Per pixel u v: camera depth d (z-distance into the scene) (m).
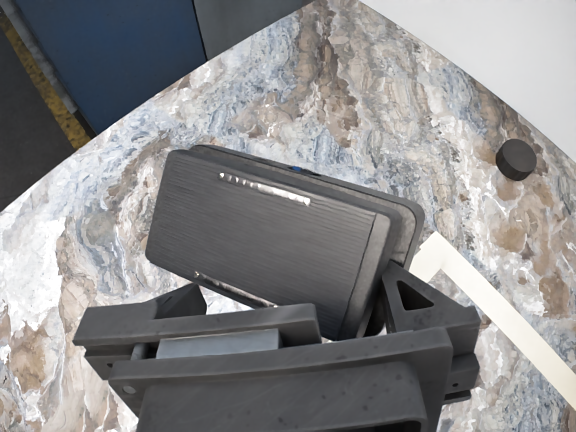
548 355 0.415
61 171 0.534
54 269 0.472
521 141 0.512
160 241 0.195
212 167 0.184
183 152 0.194
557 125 0.514
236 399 0.109
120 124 0.565
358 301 0.164
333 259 0.165
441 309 0.148
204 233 0.186
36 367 0.420
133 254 0.480
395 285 0.164
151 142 0.549
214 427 0.103
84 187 0.522
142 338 0.131
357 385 0.107
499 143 0.539
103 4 0.918
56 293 0.459
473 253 0.472
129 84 1.180
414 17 0.603
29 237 0.492
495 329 0.432
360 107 0.567
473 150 0.534
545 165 0.524
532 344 0.422
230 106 0.572
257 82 0.590
